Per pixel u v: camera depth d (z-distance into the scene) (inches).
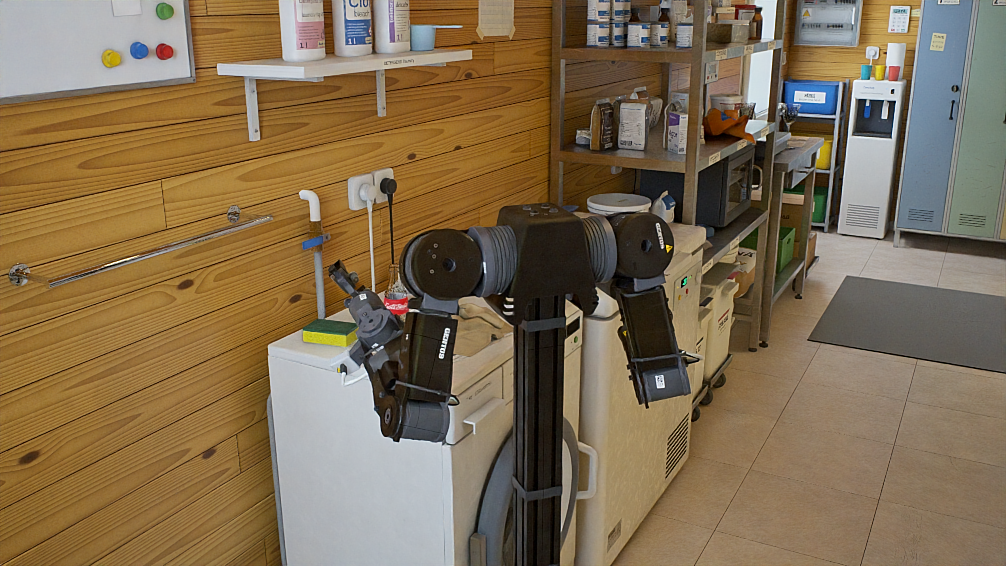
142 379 65.83
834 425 132.31
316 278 79.93
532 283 50.31
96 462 63.28
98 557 64.47
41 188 56.46
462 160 101.36
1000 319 174.83
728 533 105.69
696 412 132.57
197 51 65.91
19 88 53.63
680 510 110.57
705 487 115.76
